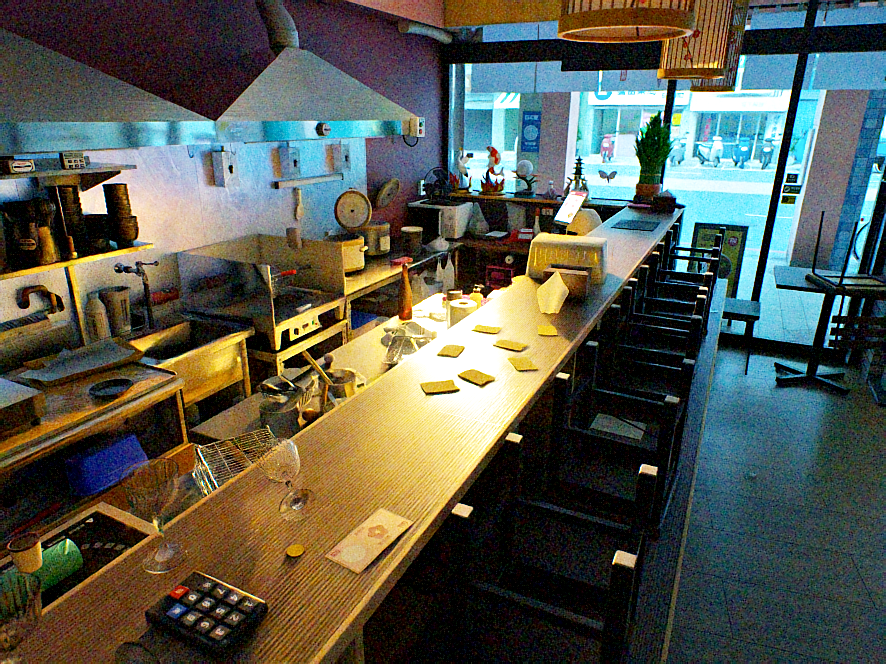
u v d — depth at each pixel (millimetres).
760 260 4627
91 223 2526
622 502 1608
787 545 2619
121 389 2187
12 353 2356
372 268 3998
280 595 856
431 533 1019
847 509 2865
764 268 4632
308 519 1017
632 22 868
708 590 2366
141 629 797
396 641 1178
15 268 2146
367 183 4512
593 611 1299
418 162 5162
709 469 3180
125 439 2181
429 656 1227
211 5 3008
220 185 3193
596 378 2540
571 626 1010
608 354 2238
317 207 4019
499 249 4779
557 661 1179
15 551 1057
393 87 4621
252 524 1003
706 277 2652
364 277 3775
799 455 3321
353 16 4041
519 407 1415
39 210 2189
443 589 1401
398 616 1237
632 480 1769
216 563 915
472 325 1966
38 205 2214
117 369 2377
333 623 809
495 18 4643
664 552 1527
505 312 2099
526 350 1760
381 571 902
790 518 2796
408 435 1286
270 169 3564
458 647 1132
